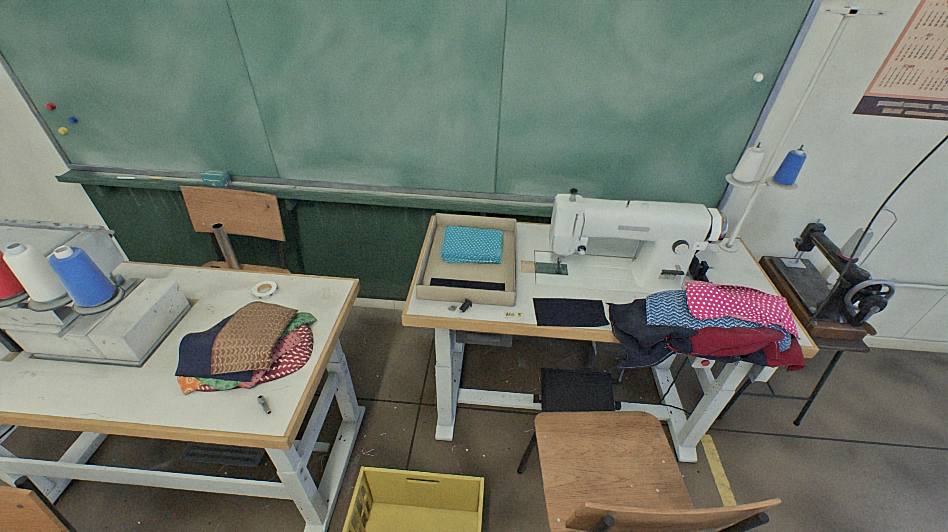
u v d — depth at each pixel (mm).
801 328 1252
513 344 2127
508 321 1230
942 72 1386
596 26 1358
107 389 1009
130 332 1031
